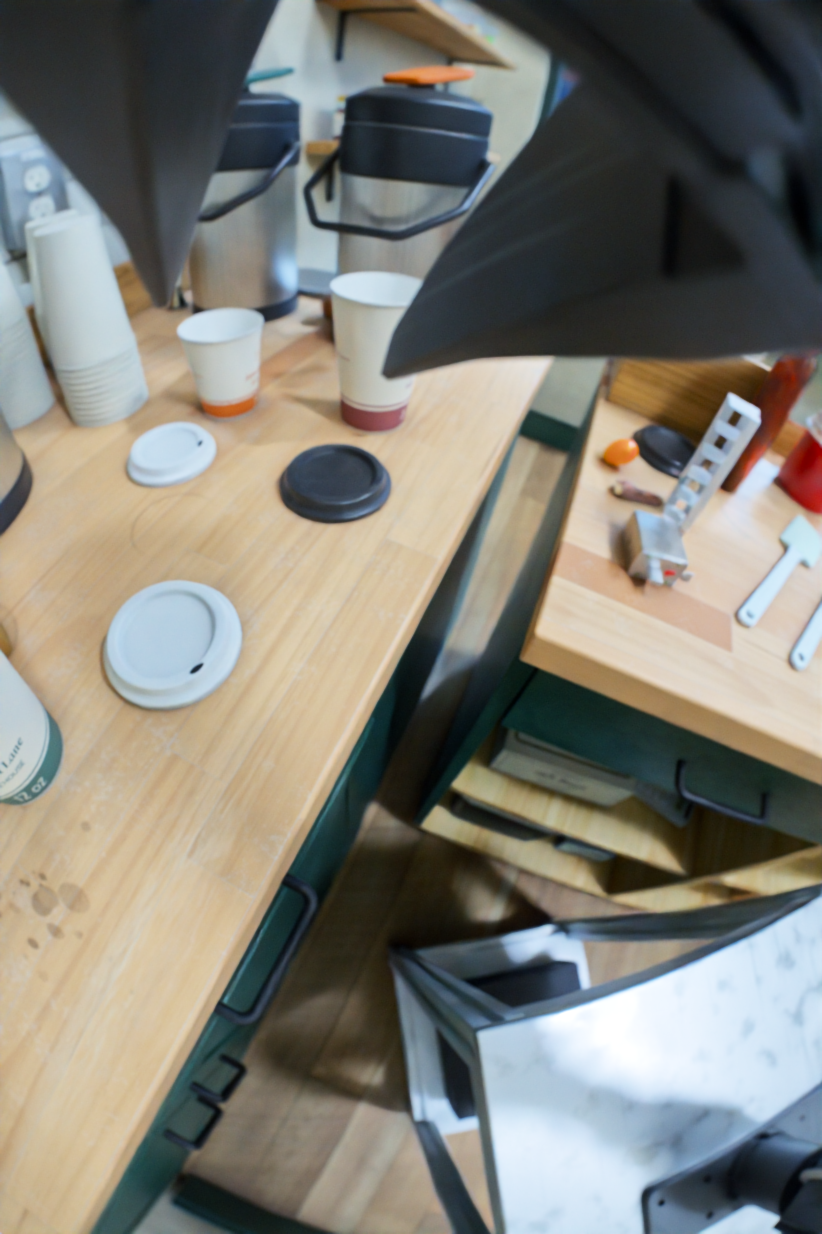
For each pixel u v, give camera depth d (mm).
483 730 509
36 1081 120
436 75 296
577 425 1979
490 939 824
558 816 708
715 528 427
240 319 403
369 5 463
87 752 235
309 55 535
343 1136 624
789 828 409
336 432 435
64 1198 79
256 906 206
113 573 311
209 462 389
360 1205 513
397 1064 744
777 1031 218
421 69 321
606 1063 217
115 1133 116
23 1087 115
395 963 780
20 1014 141
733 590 377
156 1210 348
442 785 705
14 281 389
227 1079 578
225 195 422
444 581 616
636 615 345
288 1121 632
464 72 320
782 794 368
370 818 1082
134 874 202
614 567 372
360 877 995
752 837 558
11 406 387
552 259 54
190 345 358
